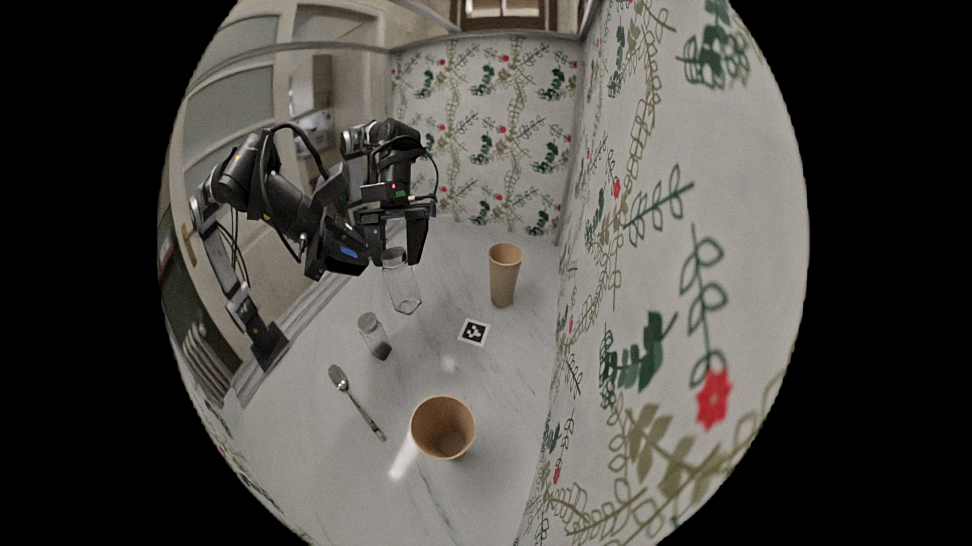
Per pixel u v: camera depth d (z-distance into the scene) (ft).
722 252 0.186
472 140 2.577
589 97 1.447
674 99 0.313
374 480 0.678
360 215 1.158
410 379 1.323
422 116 2.599
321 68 5.625
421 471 0.801
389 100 2.536
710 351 0.166
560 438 0.709
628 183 0.657
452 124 2.547
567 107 2.050
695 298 0.243
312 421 0.858
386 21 4.260
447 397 0.833
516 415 1.144
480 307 1.930
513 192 2.739
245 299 0.937
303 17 4.220
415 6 1.129
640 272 0.495
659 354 0.311
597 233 1.020
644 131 0.513
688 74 0.228
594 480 0.304
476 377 1.379
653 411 0.251
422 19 5.724
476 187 2.865
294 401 0.917
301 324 1.450
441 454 0.832
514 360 1.496
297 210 0.626
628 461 0.235
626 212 0.660
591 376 0.658
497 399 1.243
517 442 0.990
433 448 0.816
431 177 2.999
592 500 0.248
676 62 0.260
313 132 6.539
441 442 0.958
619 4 0.493
